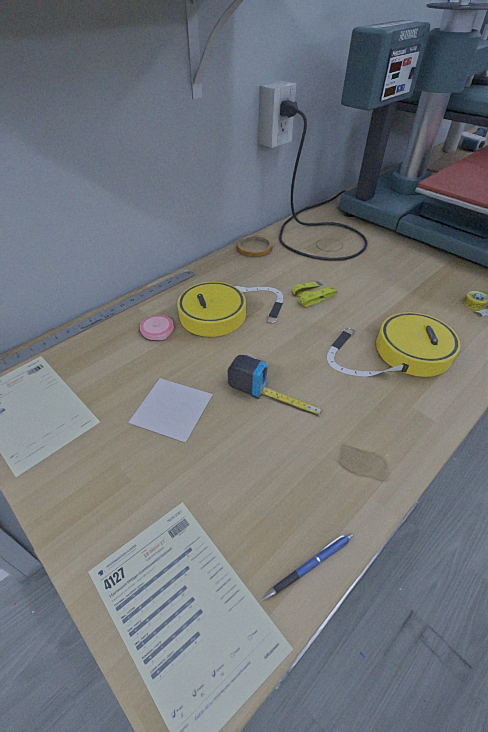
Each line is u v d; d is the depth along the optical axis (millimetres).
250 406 653
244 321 807
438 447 595
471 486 1400
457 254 950
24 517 525
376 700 998
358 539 502
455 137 1450
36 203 668
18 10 526
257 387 644
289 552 491
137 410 647
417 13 1094
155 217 849
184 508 531
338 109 1076
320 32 895
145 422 630
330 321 804
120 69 650
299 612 446
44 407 654
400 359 688
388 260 965
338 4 889
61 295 792
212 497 542
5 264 686
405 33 783
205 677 406
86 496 545
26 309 756
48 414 644
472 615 1125
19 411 649
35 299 758
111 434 616
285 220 1118
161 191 826
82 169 691
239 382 657
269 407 651
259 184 1017
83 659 1061
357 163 1279
